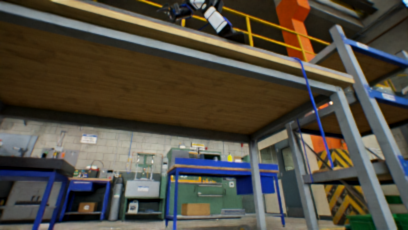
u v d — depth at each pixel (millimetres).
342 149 3546
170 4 6176
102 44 616
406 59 1168
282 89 865
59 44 615
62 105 991
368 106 814
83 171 4423
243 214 3027
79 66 713
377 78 1298
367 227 834
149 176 5277
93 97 920
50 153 4703
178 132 1233
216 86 841
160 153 5646
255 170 1307
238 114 1102
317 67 771
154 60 687
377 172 758
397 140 5685
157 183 4673
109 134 5383
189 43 616
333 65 1175
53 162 2371
